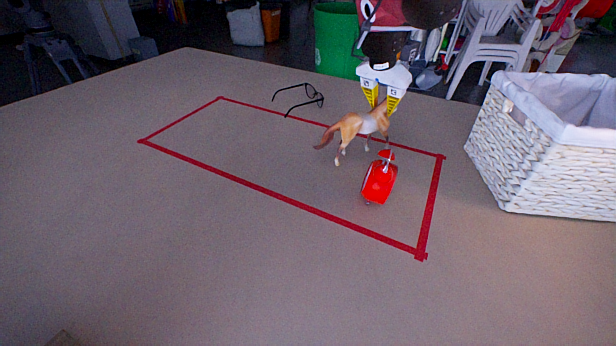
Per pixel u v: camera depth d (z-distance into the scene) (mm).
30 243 483
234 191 591
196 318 390
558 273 452
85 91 976
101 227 512
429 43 1098
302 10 6385
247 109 886
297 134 773
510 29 4041
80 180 612
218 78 1087
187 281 432
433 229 519
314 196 583
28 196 571
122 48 3330
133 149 706
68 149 702
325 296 417
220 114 858
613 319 397
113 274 440
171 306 402
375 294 420
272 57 3684
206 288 424
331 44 2297
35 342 364
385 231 514
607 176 462
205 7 6511
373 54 490
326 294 419
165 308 400
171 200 568
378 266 457
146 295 414
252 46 4069
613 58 3860
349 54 2299
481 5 2599
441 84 3037
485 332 381
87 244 483
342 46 2274
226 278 437
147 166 653
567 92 604
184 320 388
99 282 429
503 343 371
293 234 506
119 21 3210
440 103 940
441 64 1532
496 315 399
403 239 500
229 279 436
